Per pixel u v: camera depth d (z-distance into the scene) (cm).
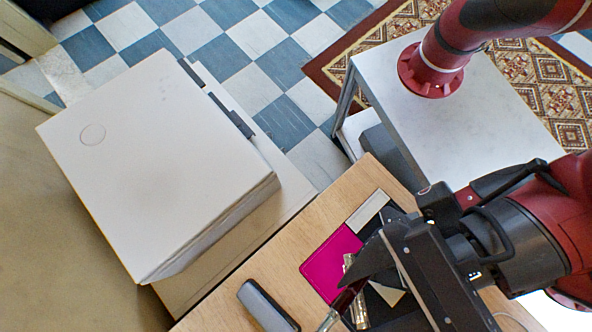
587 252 21.1
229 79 151.4
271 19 165.4
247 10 167.1
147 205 49.9
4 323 34.4
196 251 57.0
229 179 51.9
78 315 43.9
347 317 50.2
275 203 69.4
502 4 44.9
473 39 54.5
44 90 146.2
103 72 150.7
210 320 49.6
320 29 164.0
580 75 158.2
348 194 57.6
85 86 147.2
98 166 52.0
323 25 165.0
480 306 20.9
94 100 56.3
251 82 151.2
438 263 21.5
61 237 52.8
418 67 73.3
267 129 142.6
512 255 19.7
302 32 162.9
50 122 54.5
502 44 163.8
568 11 42.7
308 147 140.1
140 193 50.6
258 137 75.0
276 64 155.4
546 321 59.6
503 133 73.6
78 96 145.2
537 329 50.6
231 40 159.7
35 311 38.7
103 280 54.0
